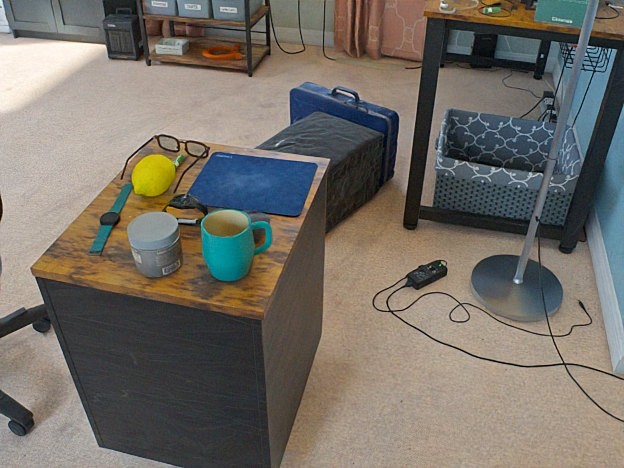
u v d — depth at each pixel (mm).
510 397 1497
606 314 1709
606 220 1896
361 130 2079
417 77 3119
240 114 2715
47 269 967
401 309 1742
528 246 1704
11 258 1869
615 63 1596
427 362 1584
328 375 1541
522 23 1551
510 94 2988
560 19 1542
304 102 2260
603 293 1769
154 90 2903
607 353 1621
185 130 2580
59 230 1993
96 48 3346
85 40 3406
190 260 997
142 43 3219
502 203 1974
